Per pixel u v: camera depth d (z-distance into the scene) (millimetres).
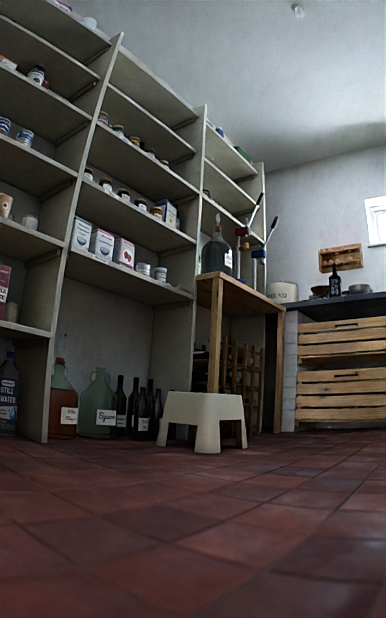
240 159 2814
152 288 1832
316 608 247
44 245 1350
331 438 1950
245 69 2362
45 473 769
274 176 3636
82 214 1794
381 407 2099
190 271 2079
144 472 946
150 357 2108
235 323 2807
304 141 3128
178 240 2059
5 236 1269
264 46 2114
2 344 1429
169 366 2011
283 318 2577
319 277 3118
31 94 1335
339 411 2264
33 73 1323
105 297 1925
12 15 1391
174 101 2213
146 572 343
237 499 708
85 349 1785
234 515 594
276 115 2837
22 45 1343
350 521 512
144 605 263
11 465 775
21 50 1375
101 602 257
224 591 302
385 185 2889
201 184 2205
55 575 296
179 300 2022
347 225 3053
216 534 491
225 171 2998
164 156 2331
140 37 2096
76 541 408
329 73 2261
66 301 1726
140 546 424
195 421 1465
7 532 381
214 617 246
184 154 2300
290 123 2913
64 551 367
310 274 3177
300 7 1704
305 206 3349
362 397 2194
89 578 306
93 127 1547
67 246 1402
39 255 1456
